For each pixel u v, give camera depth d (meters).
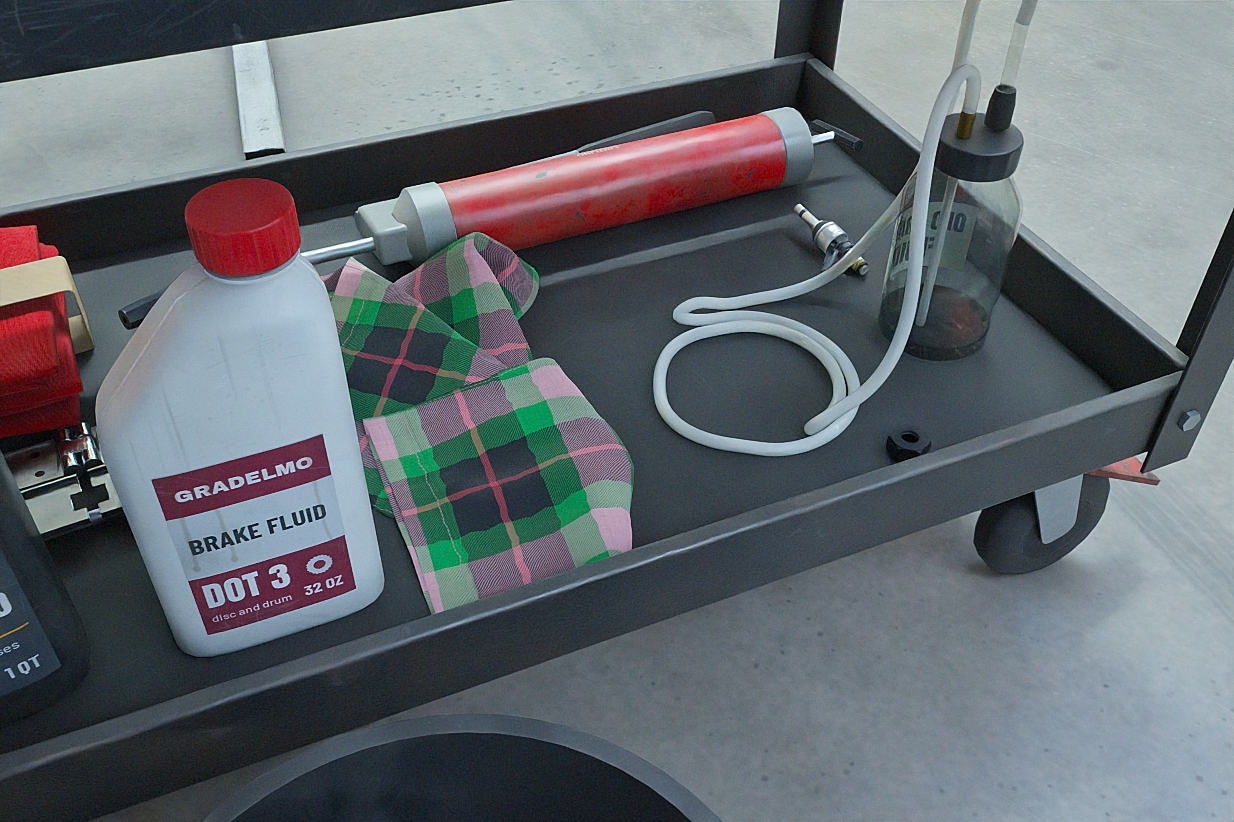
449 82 1.359
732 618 0.787
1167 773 0.705
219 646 0.569
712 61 1.409
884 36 1.468
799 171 0.884
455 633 0.542
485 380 0.701
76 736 0.493
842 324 0.784
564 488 0.644
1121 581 0.815
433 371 0.713
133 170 1.205
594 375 0.741
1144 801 0.691
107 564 0.621
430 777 0.467
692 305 0.778
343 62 1.394
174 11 0.321
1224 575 0.821
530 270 0.800
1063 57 1.430
